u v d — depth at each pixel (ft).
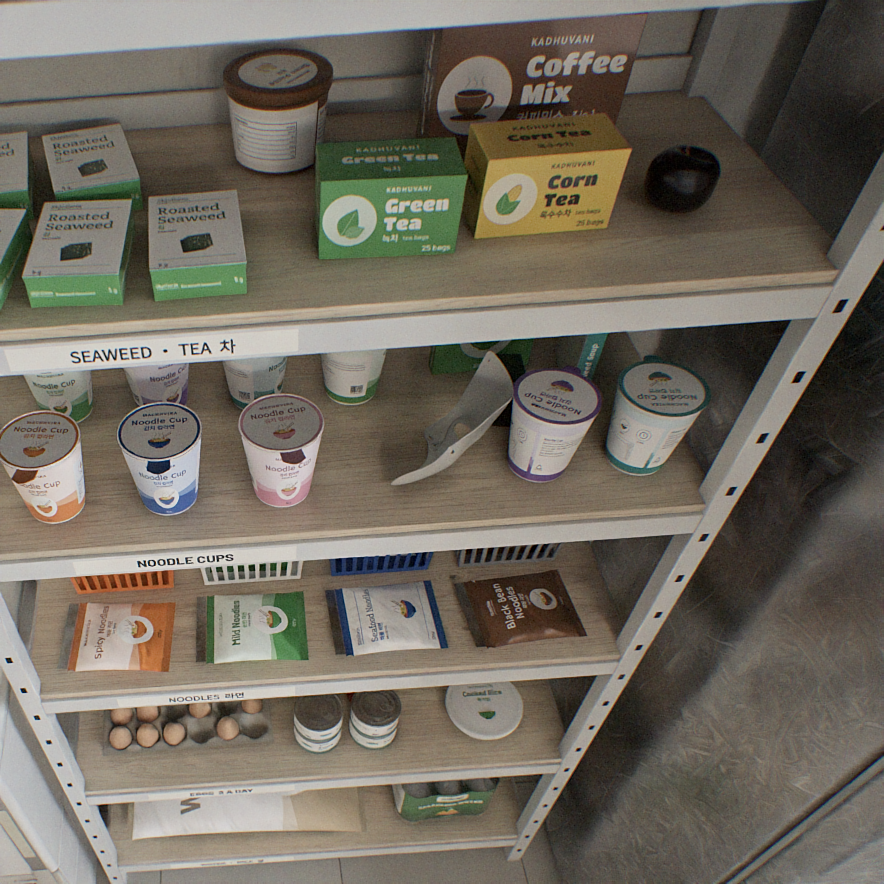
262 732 5.042
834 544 2.958
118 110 3.106
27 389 3.792
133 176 2.733
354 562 4.290
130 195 2.757
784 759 3.324
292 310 2.426
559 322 2.486
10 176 2.771
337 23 1.842
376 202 2.426
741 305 2.473
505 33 2.589
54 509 3.201
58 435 3.091
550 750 4.923
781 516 3.237
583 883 5.517
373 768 4.905
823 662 3.058
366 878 6.132
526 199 2.508
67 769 4.611
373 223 2.476
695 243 2.534
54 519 3.255
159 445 3.034
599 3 1.838
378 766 4.911
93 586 4.402
